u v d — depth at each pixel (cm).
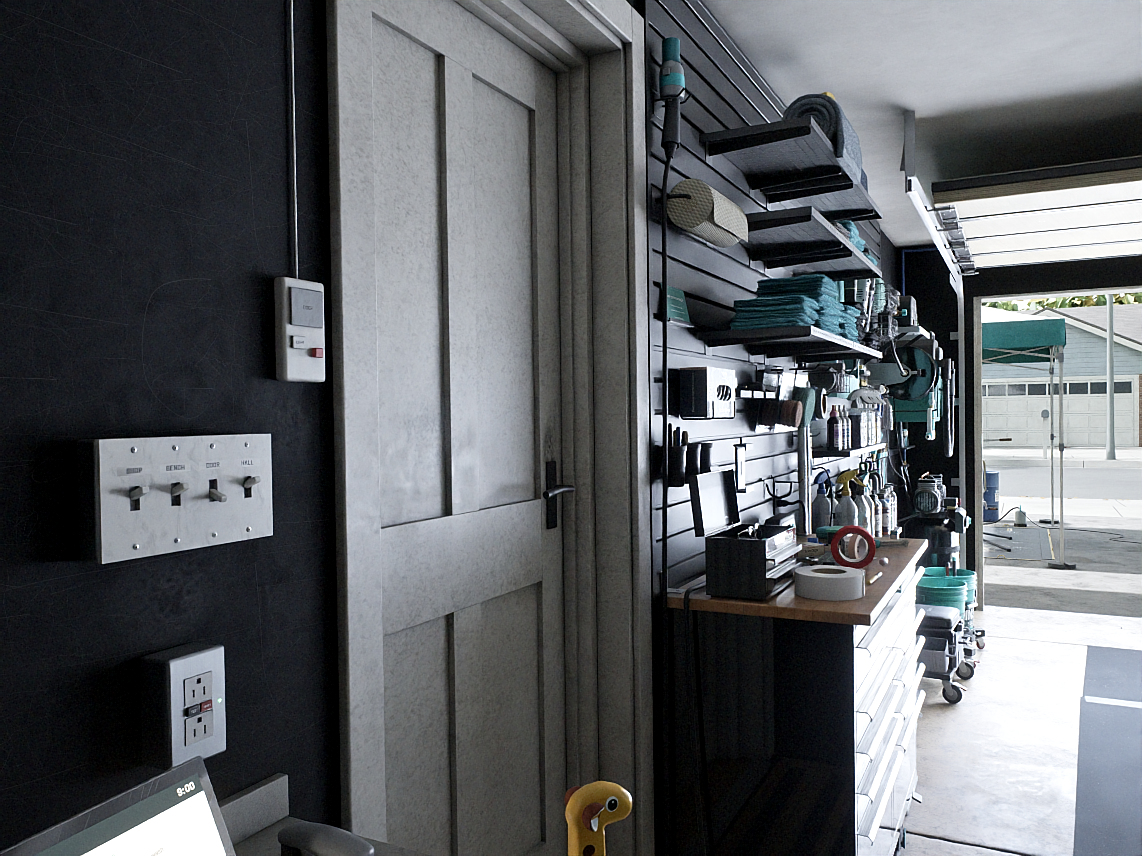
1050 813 296.0
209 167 96.7
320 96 112.0
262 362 103.3
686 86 227.9
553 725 196.0
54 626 81.0
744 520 272.7
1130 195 372.6
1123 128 356.5
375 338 118.1
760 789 197.0
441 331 161.6
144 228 89.5
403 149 152.0
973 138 366.9
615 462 198.2
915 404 530.4
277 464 105.2
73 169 82.9
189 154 94.4
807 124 222.0
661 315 211.9
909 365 478.0
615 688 199.4
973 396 592.3
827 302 248.3
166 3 91.9
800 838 193.0
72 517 82.6
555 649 197.0
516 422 185.2
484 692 173.7
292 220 107.6
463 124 165.9
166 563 91.6
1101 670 454.5
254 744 101.9
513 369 184.2
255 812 99.9
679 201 206.5
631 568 198.8
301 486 108.7
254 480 95.6
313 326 107.7
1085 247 488.8
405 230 152.3
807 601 197.4
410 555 150.9
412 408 153.8
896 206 487.6
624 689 198.3
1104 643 507.7
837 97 316.6
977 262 533.9
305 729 109.1
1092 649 494.1
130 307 88.1
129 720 87.7
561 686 199.5
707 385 216.4
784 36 264.4
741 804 199.1
